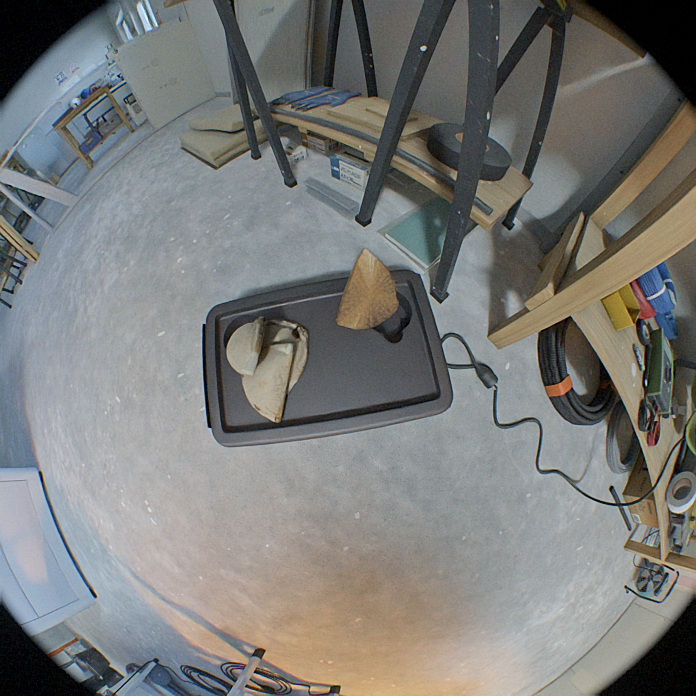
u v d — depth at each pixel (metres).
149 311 0.563
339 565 0.406
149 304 0.568
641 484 0.308
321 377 0.405
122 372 0.521
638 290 0.222
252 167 0.695
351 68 0.490
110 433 0.477
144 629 0.261
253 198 0.646
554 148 0.324
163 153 0.828
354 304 0.395
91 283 0.614
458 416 0.482
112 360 0.531
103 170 0.892
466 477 0.448
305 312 0.433
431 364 0.402
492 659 0.238
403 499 0.443
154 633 0.265
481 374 0.476
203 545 0.411
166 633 0.279
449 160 0.366
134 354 0.533
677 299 0.195
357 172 0.575
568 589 0.300
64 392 0.507
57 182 1.360
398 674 0.265
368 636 0.335
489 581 0.366
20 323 0.625
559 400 0.442
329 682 0.256
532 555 0.373
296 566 0.405
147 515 0.423
